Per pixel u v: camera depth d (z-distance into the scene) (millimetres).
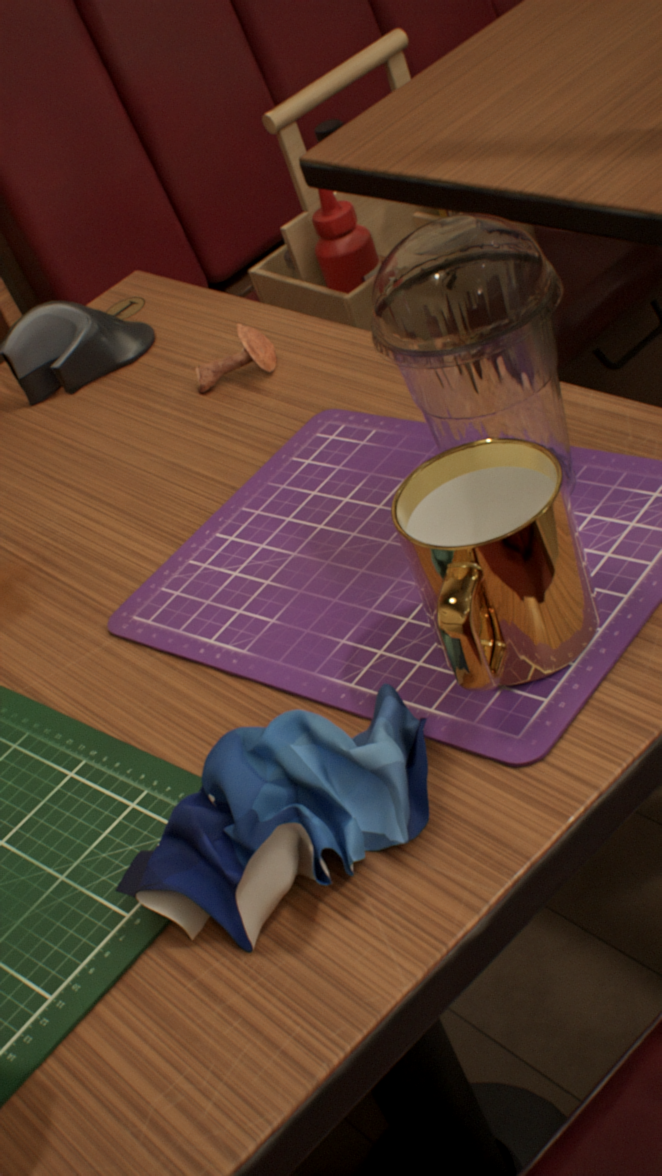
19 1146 620
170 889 657
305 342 1062
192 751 771
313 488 912
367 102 1862
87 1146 609
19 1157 616
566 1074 1418
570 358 1546
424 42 1895
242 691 795
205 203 1756
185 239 1754
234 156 1766
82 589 916
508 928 646
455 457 734
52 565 948
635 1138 834
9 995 680
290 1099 595
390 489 885
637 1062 873
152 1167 592
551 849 652
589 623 722
